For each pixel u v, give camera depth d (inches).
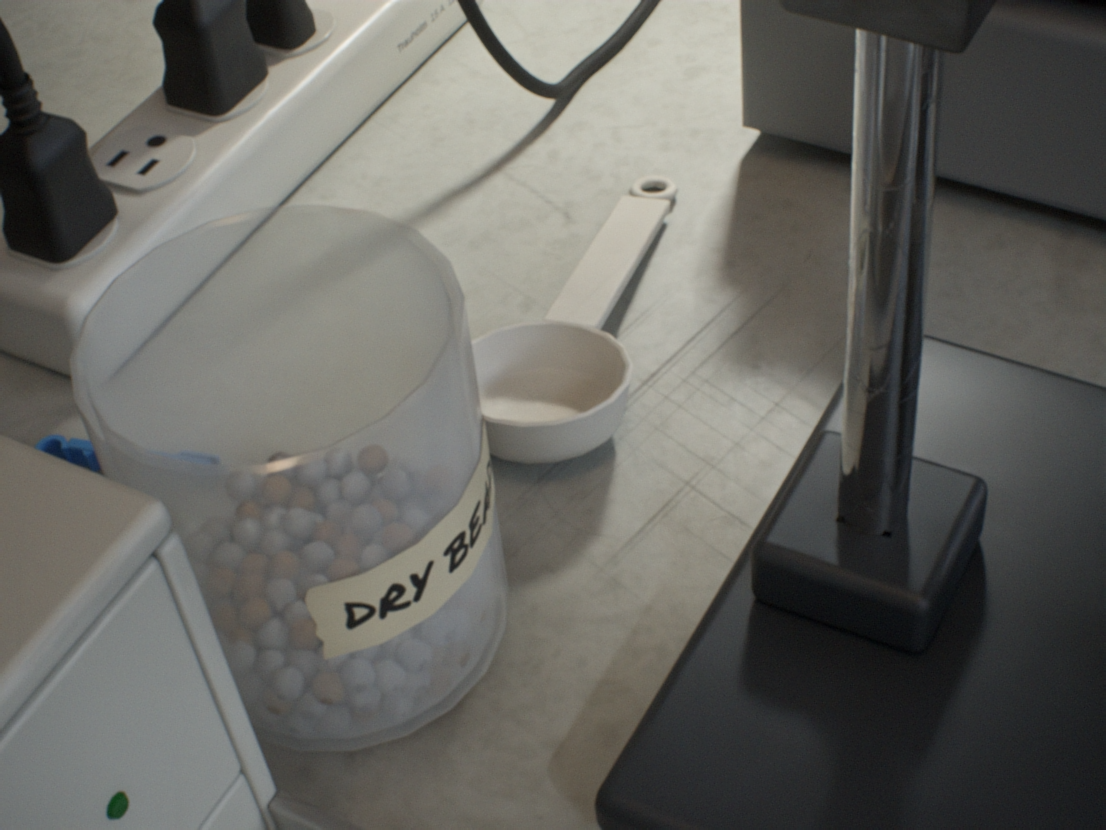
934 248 20.03
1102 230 20.05
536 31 24.12
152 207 19.65
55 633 10.02
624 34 23.54
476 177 21.73
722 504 17.44
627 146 21.95
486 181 21.65
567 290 19.08
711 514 17.35
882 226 12.49
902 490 14.61
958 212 20.48
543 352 18.68
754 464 17.80
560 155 21.92
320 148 21.92
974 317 19.13
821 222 20.54
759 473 17.70
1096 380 18.26
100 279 18.86
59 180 18.49
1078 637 14.88
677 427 18.27
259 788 12.82
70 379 19.64
